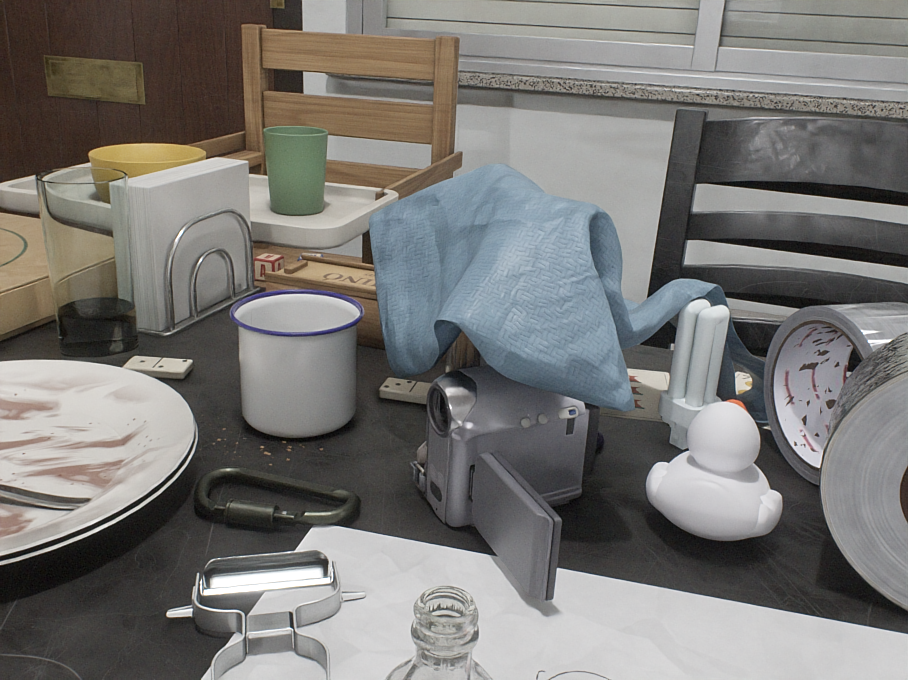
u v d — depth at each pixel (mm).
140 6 1867
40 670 374
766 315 1551
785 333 573
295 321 626
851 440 421
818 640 411
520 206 488
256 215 969
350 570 445
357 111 1355
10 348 701
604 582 445
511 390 475
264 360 556
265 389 563
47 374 601
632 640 405
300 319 626
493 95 1694
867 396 411
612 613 423
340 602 421
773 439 611
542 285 449
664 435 609
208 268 789
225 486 520
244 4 1793
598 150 1666
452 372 485
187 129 1930
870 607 440
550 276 450
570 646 399
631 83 1608
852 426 419
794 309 1650
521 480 434
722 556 476
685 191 1054
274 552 461
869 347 499
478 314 444
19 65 2013
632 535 491
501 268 459
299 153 945
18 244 821
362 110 1352
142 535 470
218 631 397
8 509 470
